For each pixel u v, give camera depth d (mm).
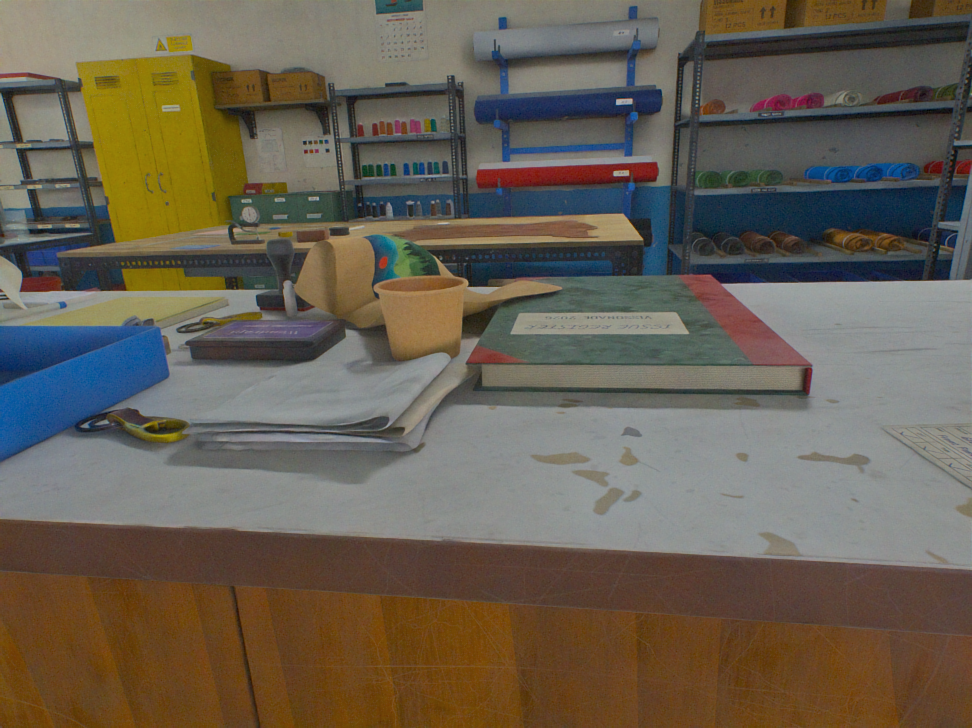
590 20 3921
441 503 280
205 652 333
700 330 467
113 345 417
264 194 4266
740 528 252
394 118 4282
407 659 314
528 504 276
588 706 306
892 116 3813
